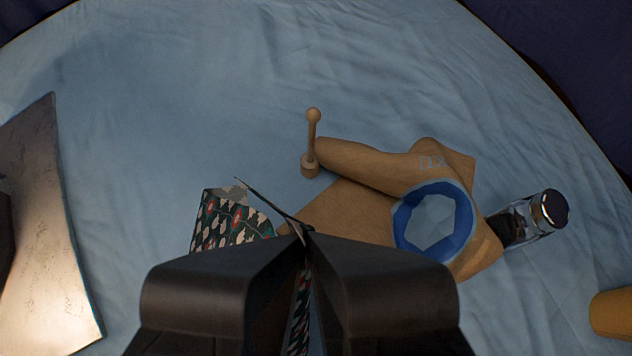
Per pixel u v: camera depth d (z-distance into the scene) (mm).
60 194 274
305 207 293
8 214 252
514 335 250
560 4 318
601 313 237
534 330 252
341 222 272
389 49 395
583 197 320
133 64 368
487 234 233
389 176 257
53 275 238
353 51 388
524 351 243
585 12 298
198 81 356
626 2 240
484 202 310
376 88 363
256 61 373
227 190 299
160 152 314
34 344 205
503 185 320
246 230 163
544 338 248
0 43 391
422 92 366
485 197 312
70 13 430
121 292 250
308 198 302
